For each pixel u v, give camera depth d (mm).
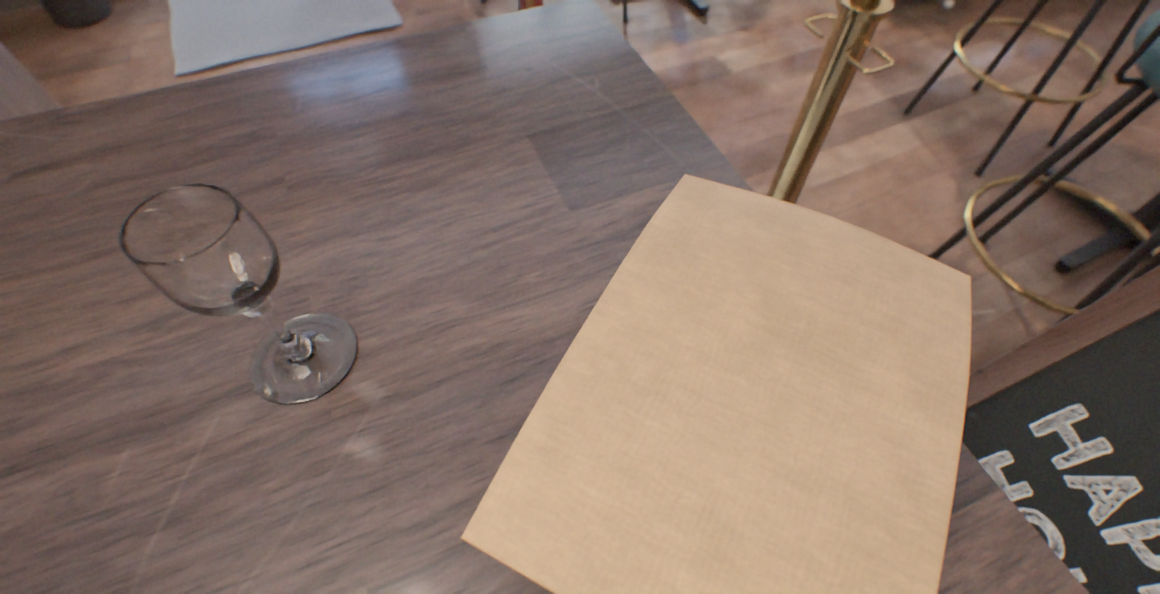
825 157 1840
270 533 340
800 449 279
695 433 283
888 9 633
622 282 336
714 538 255
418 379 400
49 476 357
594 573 252
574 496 269
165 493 352
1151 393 612
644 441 280
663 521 259
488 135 549
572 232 481
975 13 2366
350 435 376
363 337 419
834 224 377
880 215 1697
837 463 275
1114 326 639
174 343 413
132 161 519
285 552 334
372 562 332
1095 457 661
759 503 263
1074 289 1552
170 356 407
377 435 376
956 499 359
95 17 2176
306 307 433
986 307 1513
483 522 269
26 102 1453
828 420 288
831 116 760
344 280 448
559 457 279
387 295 441
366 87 589
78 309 428
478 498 355
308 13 2257
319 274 451
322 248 466
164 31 2172
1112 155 1871
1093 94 1603
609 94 590
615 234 481
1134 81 948
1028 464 731
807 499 265
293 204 493
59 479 356
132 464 362
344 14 2258
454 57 622
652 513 261
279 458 366
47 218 478
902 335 318
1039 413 718
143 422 378
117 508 347
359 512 348
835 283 337
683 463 274
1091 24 2332
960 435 286
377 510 349
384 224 482
